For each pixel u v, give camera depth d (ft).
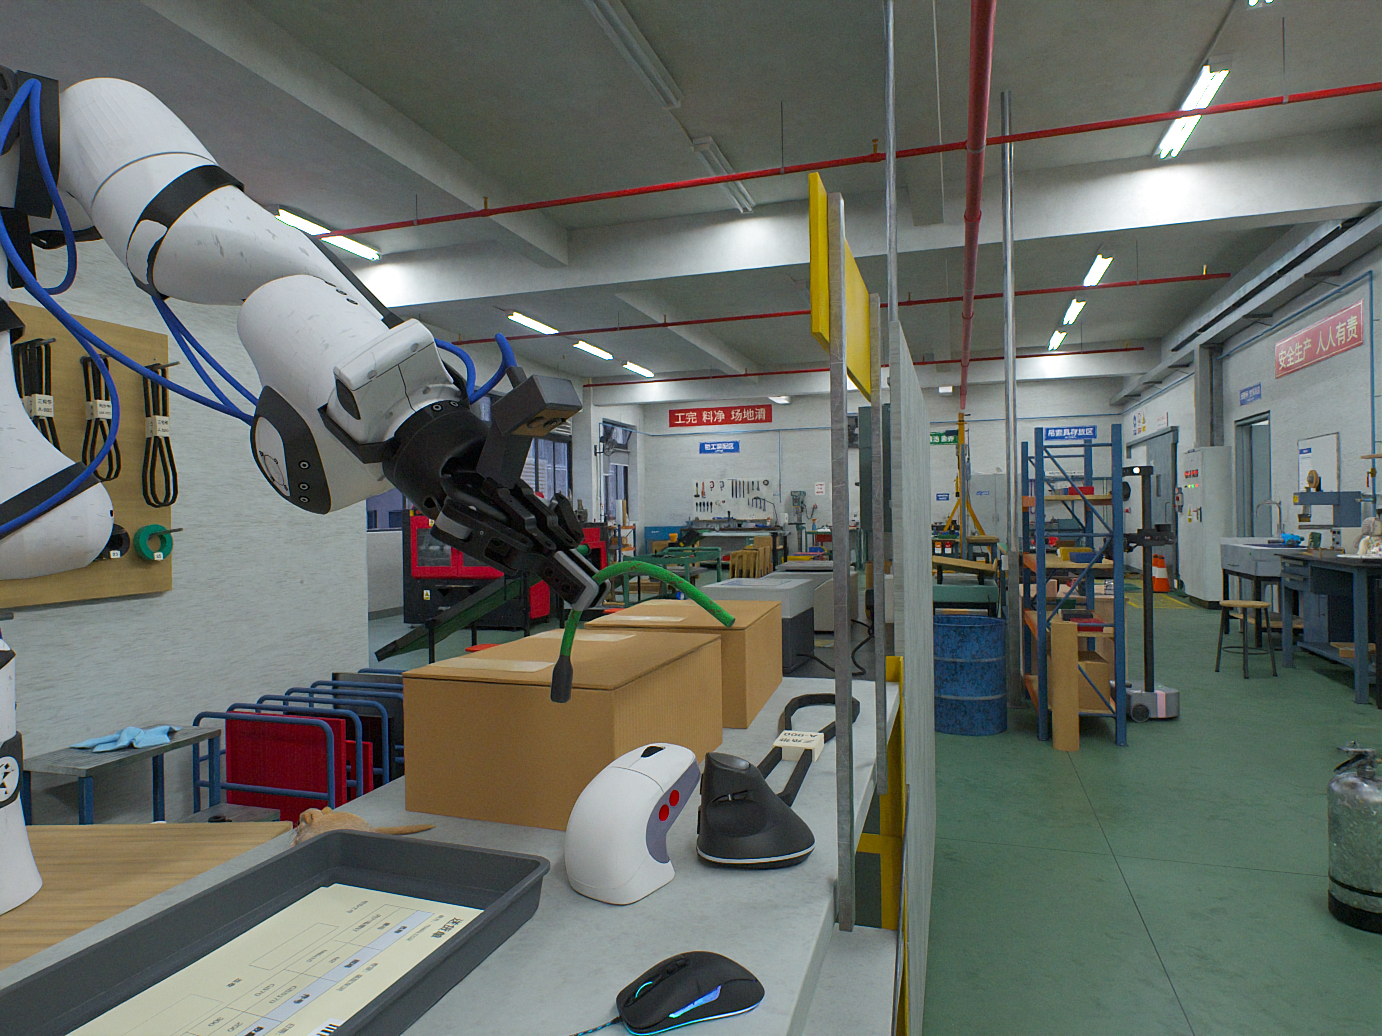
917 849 5.591
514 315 32.785
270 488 11.071
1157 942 7.402
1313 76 15.756
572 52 14.526
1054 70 15.387
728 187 20.320
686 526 57.618
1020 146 18.616
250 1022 1.466
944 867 9.014
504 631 27.727
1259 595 22.009
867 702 3.893
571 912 1.892
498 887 1.936
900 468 4.647
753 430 56.227
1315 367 23.046
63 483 2.399
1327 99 16.668
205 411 10.130
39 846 2.756
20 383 7.914
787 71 15.271
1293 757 12.691
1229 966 7.001
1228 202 18.717
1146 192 19.215
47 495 2.363
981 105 12.547
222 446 10.357
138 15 11.596
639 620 3.691
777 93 16.072
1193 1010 6.402
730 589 5.048
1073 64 15.189
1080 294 31.786
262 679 10.896
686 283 23.423
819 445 55.083
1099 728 14.514
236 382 2.328
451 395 1.938
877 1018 3.604
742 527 55.719
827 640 6.115
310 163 18.907
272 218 2.307
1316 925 7.654
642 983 1.509
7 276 2.522
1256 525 29.388
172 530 9.118
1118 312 34.868
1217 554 30.366
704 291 30.473
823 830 2.351
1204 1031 6.145
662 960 1.683
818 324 1.856
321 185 20.171
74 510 2.407
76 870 2.561
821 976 3.935
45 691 8.310
